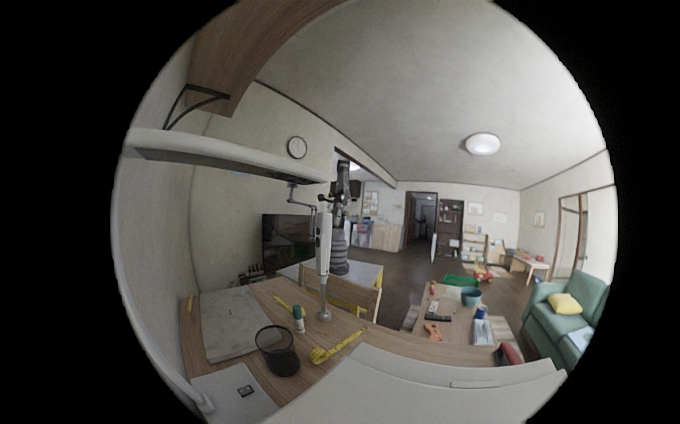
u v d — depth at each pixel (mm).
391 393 84
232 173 840
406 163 3137
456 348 249
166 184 131
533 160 1160
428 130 1674
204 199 646
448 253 3997
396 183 4843
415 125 1626
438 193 4162
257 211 1124
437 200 4180
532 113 462
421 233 8402
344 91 1111
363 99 1240
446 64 551
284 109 1115
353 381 102
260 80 706
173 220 223
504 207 3058
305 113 1374
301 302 463
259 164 122
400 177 4385
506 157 1562
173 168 161
